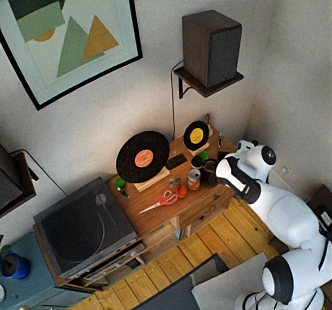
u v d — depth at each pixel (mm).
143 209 1206
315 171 1517
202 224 1848
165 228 1461
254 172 756
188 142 1316
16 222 1113
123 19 739
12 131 779
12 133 784
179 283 1685
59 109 857
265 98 1631
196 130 1314
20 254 1136
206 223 1850
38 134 869
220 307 928
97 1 636
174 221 1347
